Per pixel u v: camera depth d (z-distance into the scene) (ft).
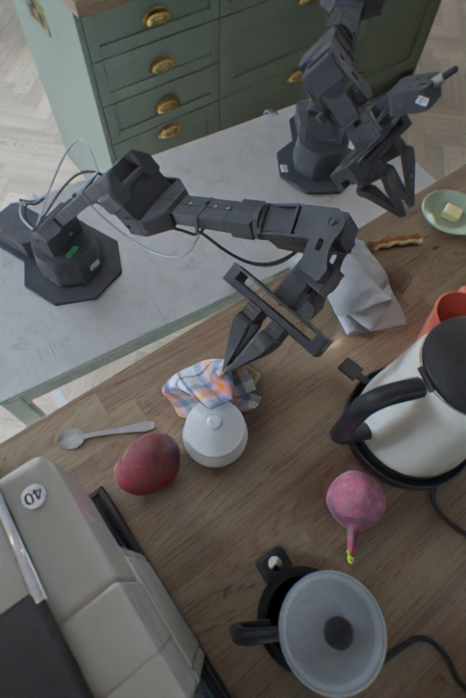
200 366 2.049
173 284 3.161
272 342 1.690
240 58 5.523
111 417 2.136
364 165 1.876
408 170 2.006
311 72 1.841
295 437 2.115
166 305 3.077
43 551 1.044
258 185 3.642
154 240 3.343
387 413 1.776
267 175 3.699
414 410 1.616
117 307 3.059
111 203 2.025
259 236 1.830
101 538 1.151
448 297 2.171
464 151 7.586
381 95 8.213
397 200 1.987
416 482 1.973
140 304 3.075
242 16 5.088
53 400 5.310
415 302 2.495
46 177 7.028
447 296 2.161
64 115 6.108
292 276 1.707
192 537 1.899
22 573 0.983
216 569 1.845
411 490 2.006
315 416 2.166
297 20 5.620
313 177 3.621
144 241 3.336
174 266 3.235
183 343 2.333
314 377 2.263
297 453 2.080
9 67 8.334
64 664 0.907
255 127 3.979
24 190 6.885
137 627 0.980
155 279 3.177
